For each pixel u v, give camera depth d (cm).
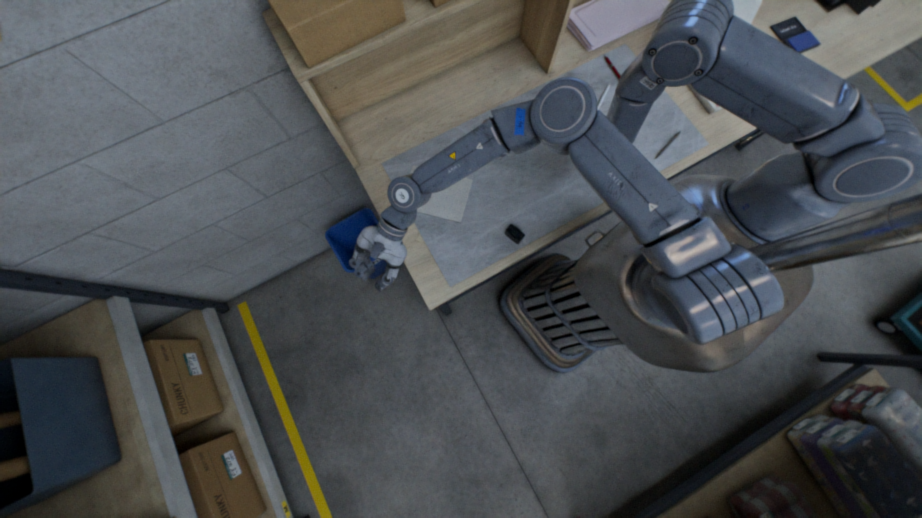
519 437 168.1
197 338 165.0
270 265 174.5
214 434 154.5
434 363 176.9
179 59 73.0
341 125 109.0
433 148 106.5
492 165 104.9
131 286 132.4
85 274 114.4
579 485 162.9
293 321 182.6
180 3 64.9
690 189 67.5
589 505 160.8
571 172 104.2
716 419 169.7
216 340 164.6
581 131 46.9
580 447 166.9
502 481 163.4
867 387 147.5
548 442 167.5
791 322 181.2
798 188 53.7
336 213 162.3
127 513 107.0
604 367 176.0
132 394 115.6
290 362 177.4
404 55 99.9
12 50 59.0
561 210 101.2
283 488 163.1
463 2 73.0
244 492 141.1
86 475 101.7
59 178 82.2
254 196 122.8
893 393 135.5
